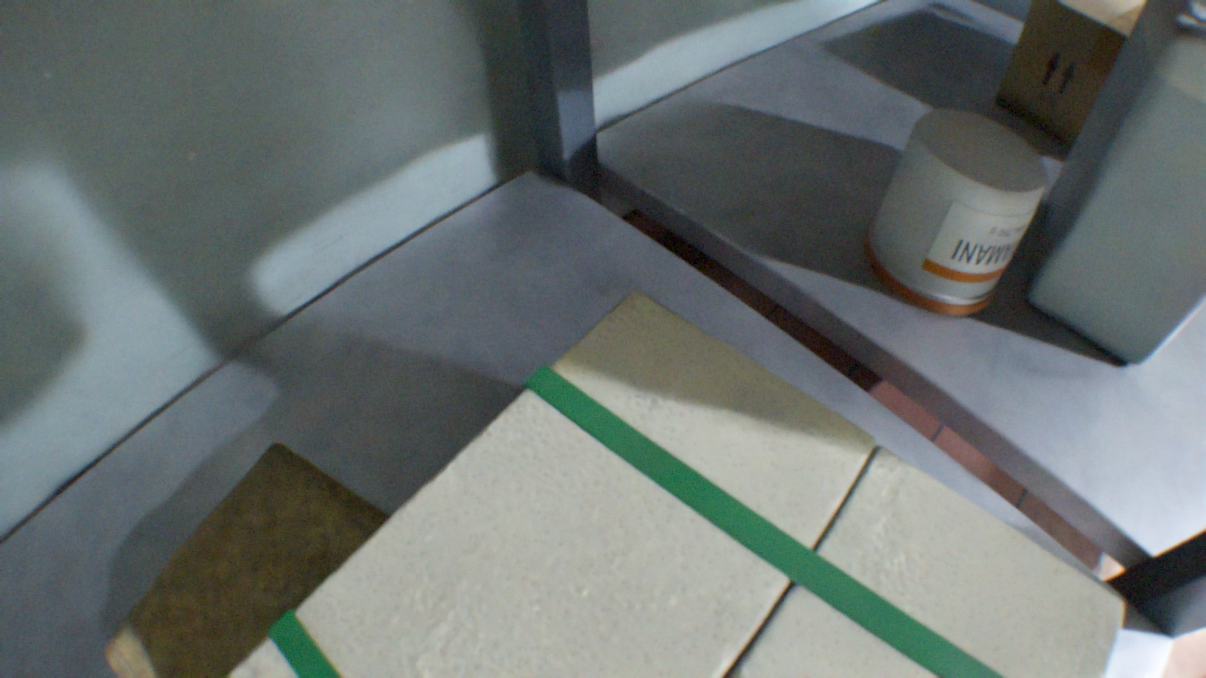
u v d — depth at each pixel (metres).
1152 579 0.244
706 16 0.586
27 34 0.191
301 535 0.272
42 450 0.312
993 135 0.341
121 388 0.348
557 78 0.409
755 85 0.589
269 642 0.149
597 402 0.201
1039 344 0.365
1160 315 0.301
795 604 0.156
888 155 0.506
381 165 0.426
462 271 0.424
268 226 0.381
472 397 0.356
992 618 0.146
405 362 0.374
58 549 0.282
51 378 0.297
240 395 0.361
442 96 0.428
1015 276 0.407
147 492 0.313
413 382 0.364
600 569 0.165
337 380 0.366
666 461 0.186
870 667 0.142
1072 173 0.363
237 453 0.332
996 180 0.308
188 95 0.284
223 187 0.337
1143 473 0.295
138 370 0.353
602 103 0.562
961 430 0.350
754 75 0.604
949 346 0.367
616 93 0.567
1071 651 0.136
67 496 0.307
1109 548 0.288
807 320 0.416
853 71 0.616
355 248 0.454
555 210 0.463
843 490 0.178
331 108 0.365
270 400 0.358
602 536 0.172
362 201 0.432
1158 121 0.237
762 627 0.154
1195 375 0.338
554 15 0.370
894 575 0.159
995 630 0.144
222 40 0.280
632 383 0.206
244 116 0.321
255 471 0.289
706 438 0.191
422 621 0.156
